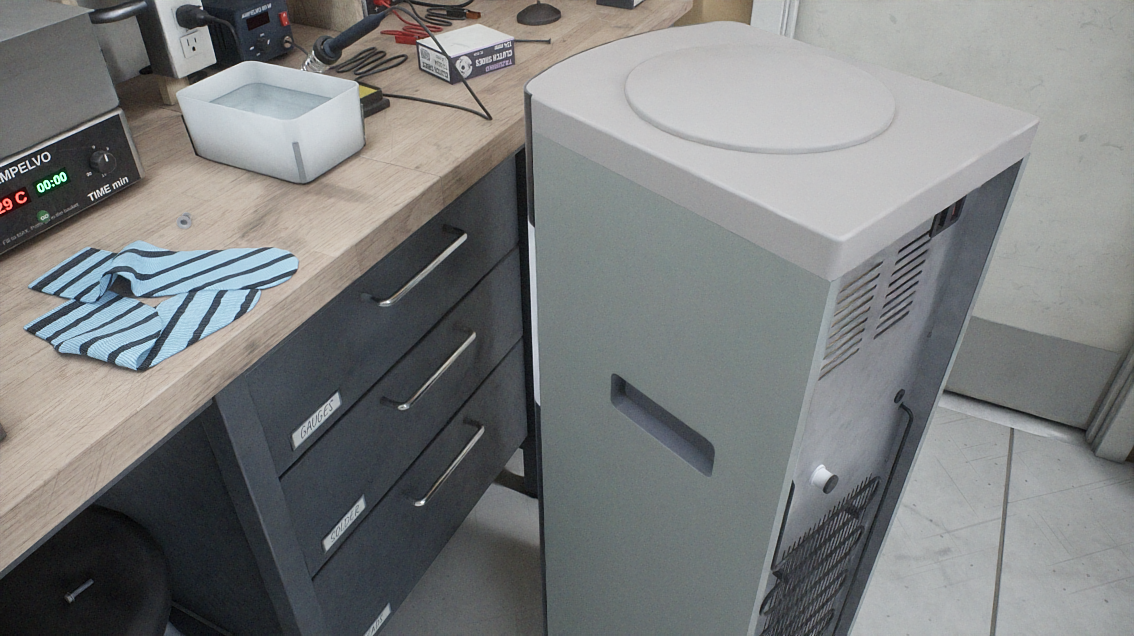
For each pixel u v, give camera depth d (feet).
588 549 3.401
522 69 4.147
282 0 4.154
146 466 3.512
